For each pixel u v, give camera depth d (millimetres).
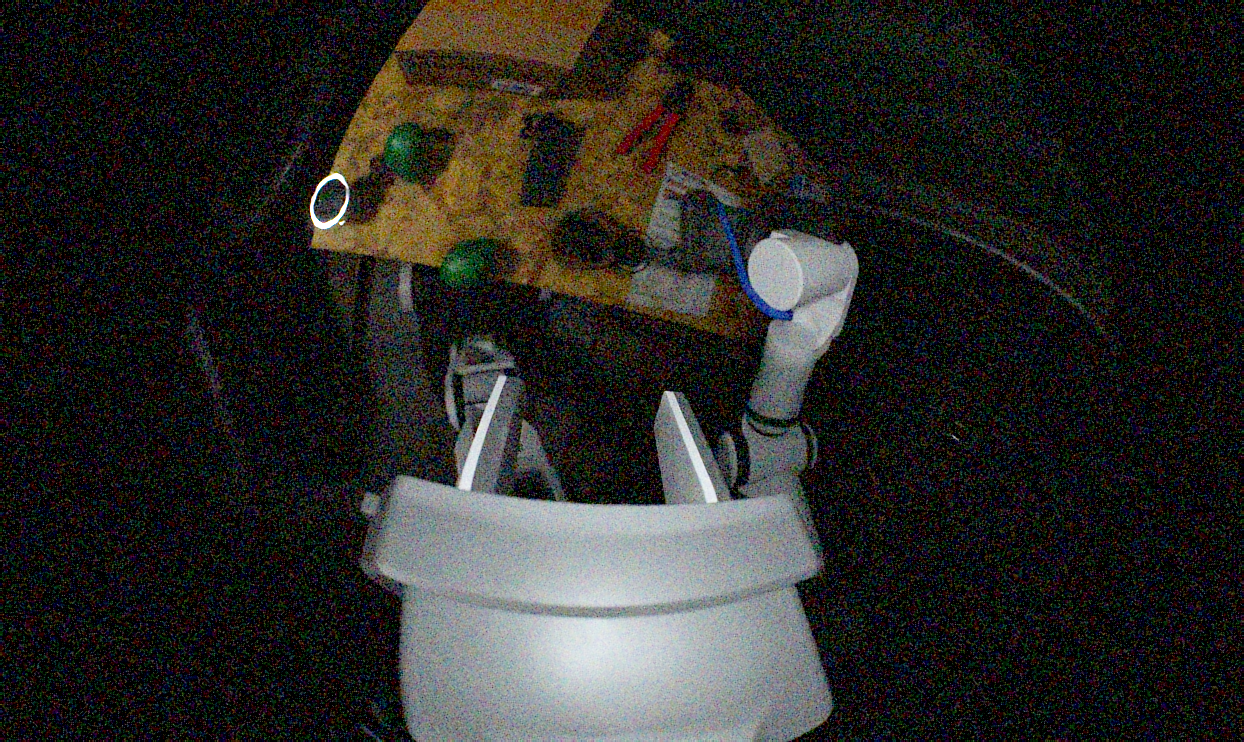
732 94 503
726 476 395
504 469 80
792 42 340
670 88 442
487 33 166
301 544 711
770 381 345
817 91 484
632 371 1440
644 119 450
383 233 318
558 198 458
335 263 608
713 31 395
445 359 987
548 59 231
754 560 52
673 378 1591
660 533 55
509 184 404
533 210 446
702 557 52
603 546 50
